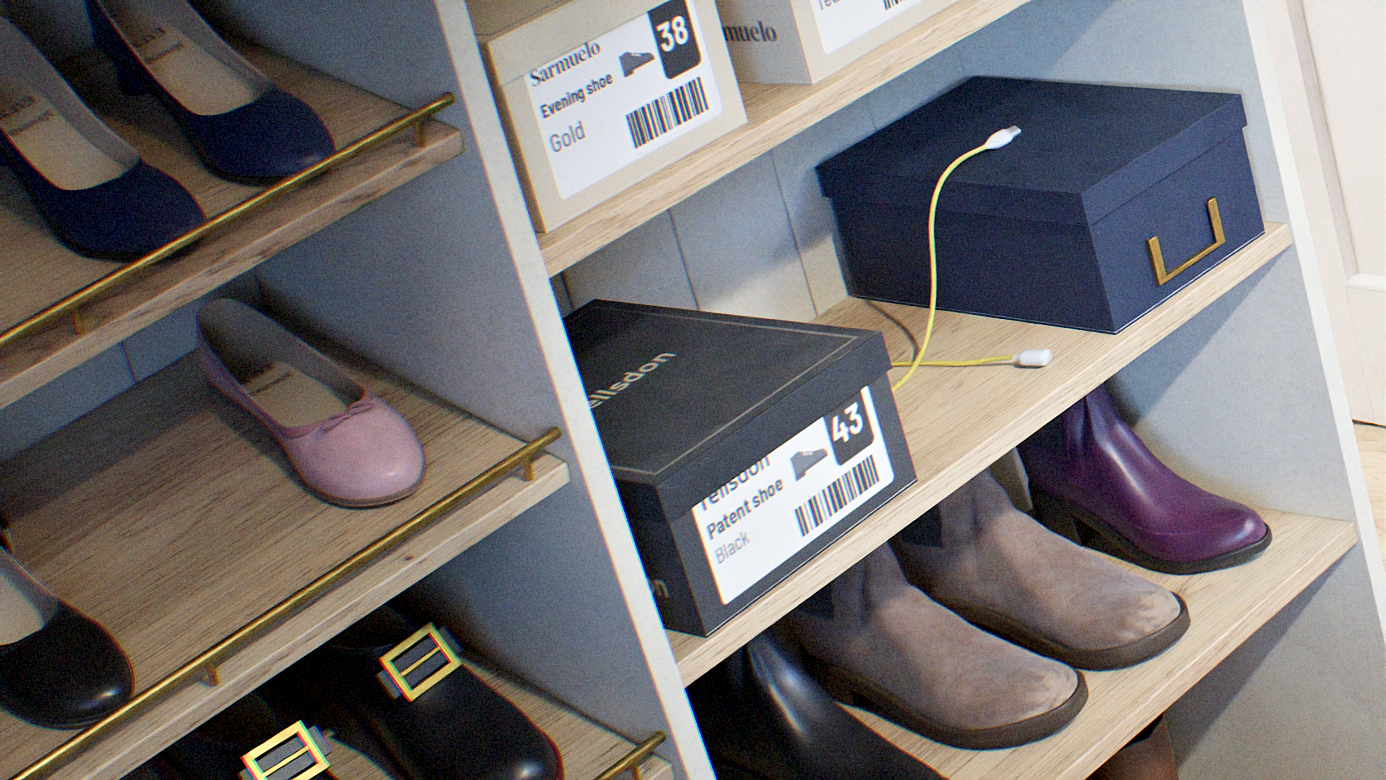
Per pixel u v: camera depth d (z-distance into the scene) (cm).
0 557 167.1
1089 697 236.4
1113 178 228.5
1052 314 234.3
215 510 179.0
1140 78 248.8
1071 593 243.4
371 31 178.5
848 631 238.5
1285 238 245.6
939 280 241.4
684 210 234.5
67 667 159.6
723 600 196.5
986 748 231.7
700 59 194.0
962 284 239.8
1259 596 246.9
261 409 184.1
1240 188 241.6
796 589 201.5
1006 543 245.4
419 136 174.1
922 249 241.1
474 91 175.8
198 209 164.3
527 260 180.0
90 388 189.1
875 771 220.7
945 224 237.9
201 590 171.4
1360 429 420.2
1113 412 257.1
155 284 159.8
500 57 180.1
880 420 209.0
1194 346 258.6
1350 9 388.4
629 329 218.6
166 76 176.7
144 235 161.2
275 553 175.2
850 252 247.3
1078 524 261.3
